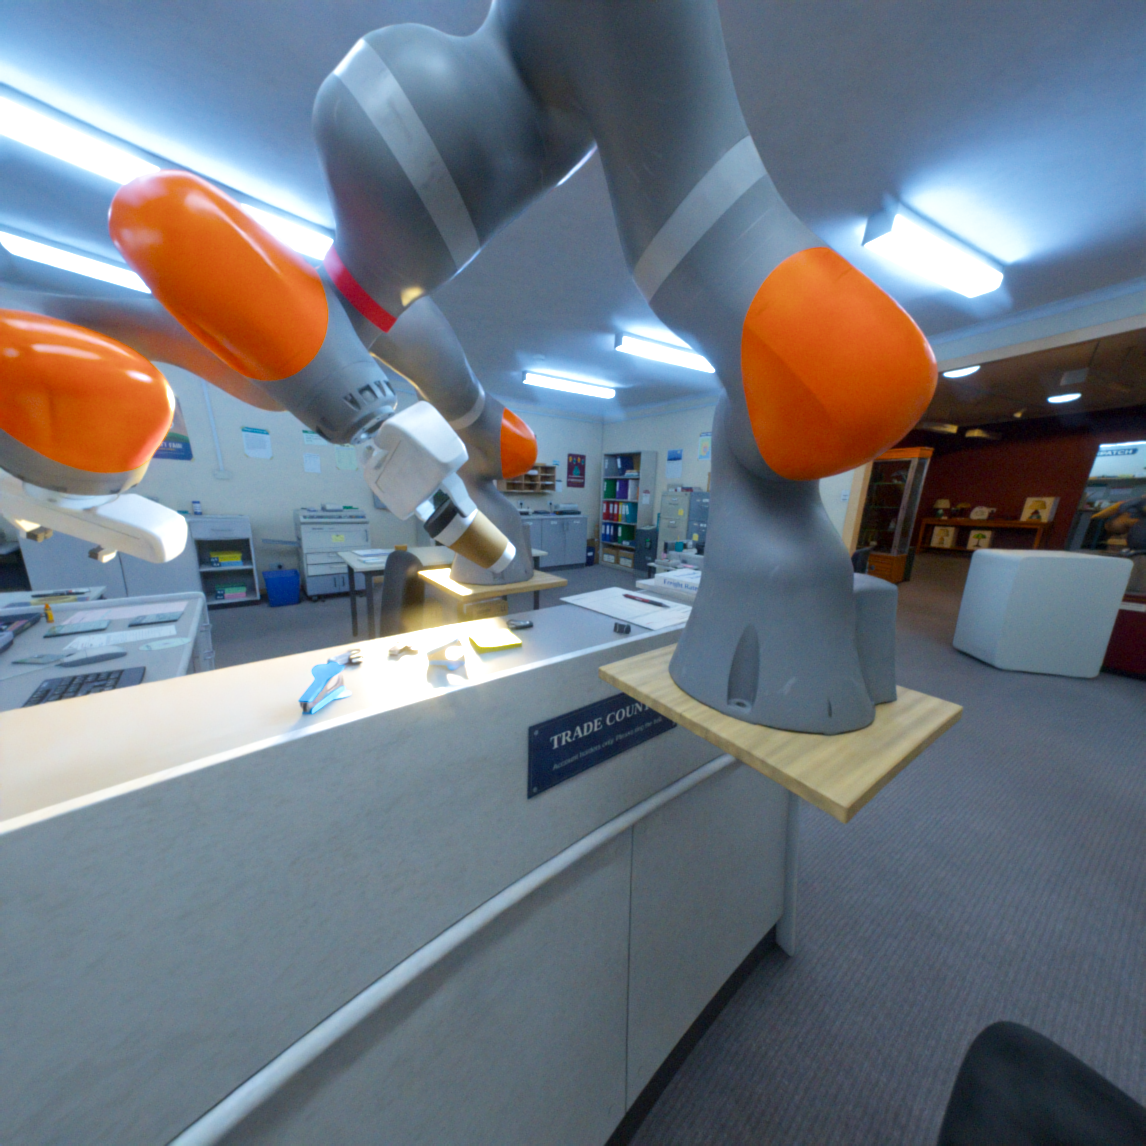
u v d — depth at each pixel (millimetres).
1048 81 1762
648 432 6693
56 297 564
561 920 788
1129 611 3562
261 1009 516
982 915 1585
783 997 1286
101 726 525
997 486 9078
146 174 397
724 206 423
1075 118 1932
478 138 417
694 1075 1135
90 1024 440
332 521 4659
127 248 398
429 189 411
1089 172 2232
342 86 393
